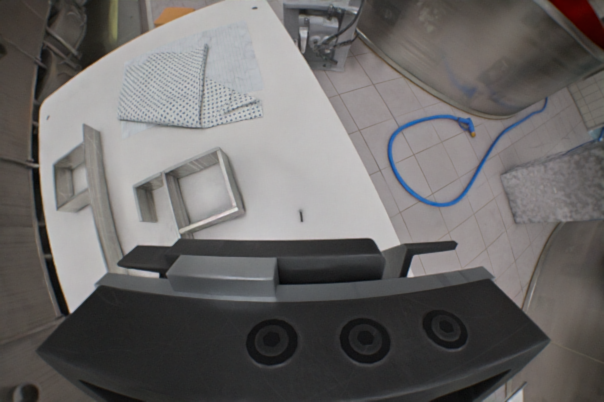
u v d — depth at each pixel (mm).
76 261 254
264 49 335
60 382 325
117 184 280
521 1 513
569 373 684
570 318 829
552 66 704
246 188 302
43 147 266
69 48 763
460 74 1070
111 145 286
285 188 308
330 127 327
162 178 254
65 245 254
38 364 292
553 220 985
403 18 973
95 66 299
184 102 289
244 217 297
